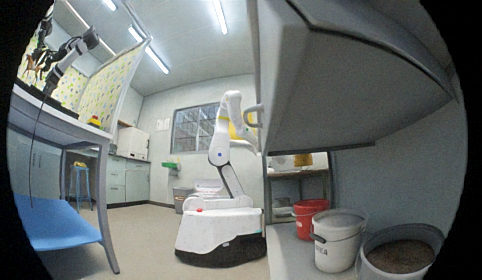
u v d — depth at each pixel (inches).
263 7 2.97
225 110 42.81
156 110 105.12
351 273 7.75
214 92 98.75
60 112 8.03
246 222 28.62
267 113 7.46
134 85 94.31
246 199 36.56
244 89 95.15
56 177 20.23
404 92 3.45
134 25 42.74
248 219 28.95
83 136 13.41
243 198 36.39
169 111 101.79
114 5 23.74
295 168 59.69
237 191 37.86
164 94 108.44
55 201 12.99
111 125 20.00
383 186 15.52
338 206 32.48
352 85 4.36
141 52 26.17
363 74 3.52
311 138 13.26
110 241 14.00
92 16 20.96
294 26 2.00
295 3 2.06
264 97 8.27
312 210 22.60
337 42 2.57
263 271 21.26
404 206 8.81
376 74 3.25
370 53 2.45
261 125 13.41
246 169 80.39
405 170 10.26
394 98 4.32
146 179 85.48
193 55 76.60
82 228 12.07
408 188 8.89
